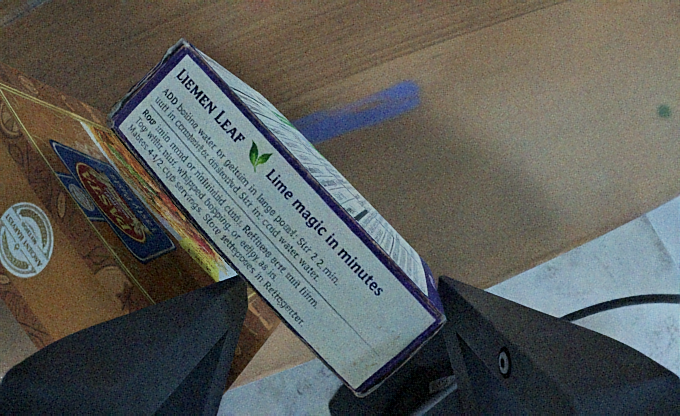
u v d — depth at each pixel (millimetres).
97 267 135
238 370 154
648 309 451
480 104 268
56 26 267
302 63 268
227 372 127
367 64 268
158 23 268
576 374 78
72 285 135
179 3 268
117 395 70
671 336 450
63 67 266
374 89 268
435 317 118
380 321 118
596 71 270
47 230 135
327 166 164
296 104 267
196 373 117
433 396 342
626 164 268
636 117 269
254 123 119
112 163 201
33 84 175
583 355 85
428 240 265
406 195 266
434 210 266
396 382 437
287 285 119
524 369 88
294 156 120
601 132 269
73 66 266
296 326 119
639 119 269
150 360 82
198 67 119
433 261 265
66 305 135
